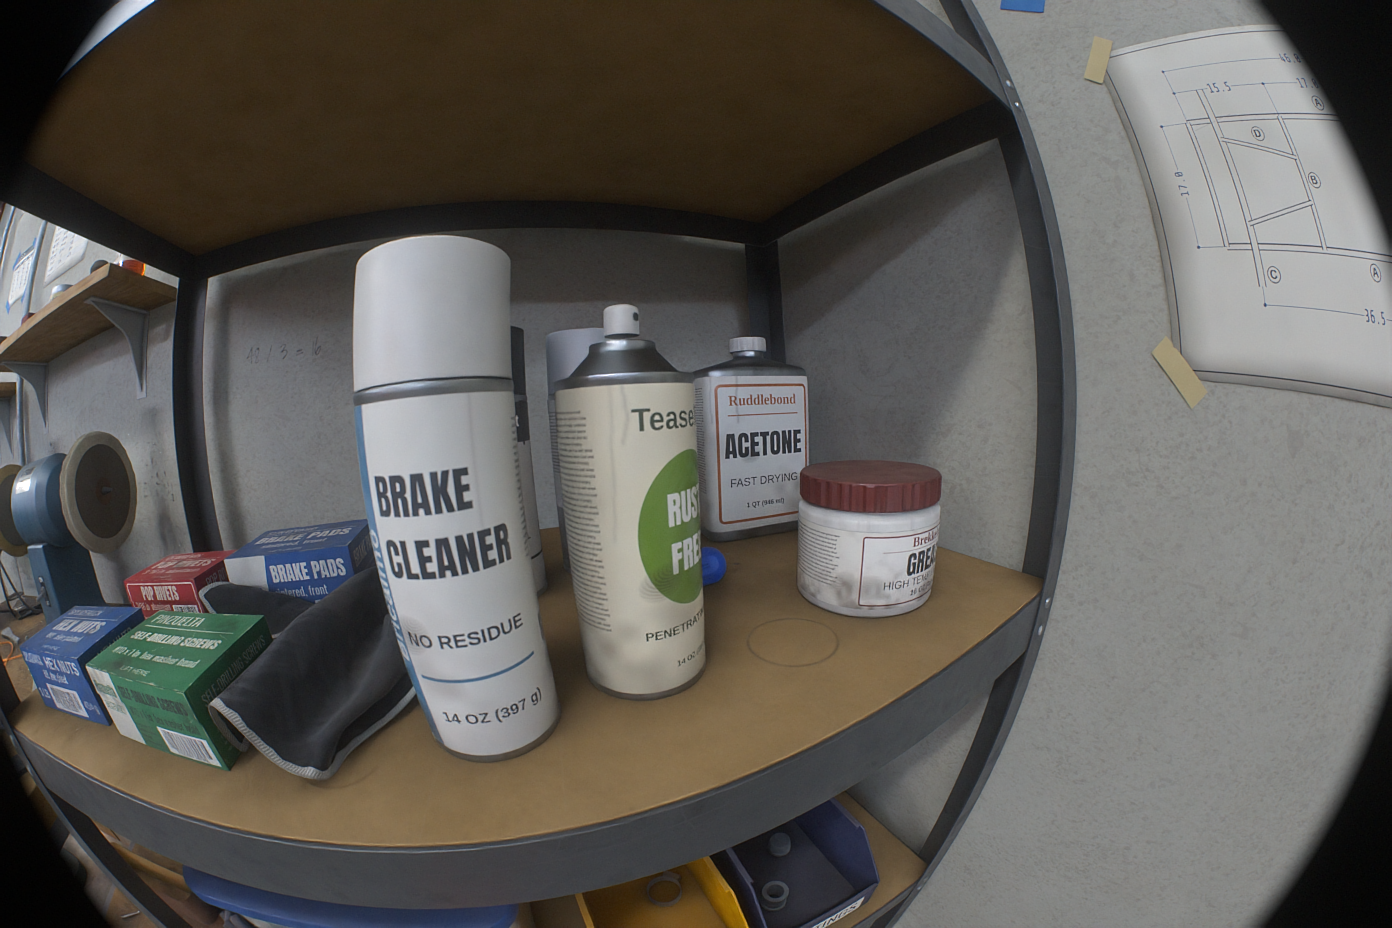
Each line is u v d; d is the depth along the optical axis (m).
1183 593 0.152
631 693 0.187
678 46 0.205
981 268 0.304
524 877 0.102
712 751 0.151
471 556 0.132
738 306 0.614
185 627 0.110
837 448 0.533
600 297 0.533
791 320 0.588
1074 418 0.224
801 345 0.576
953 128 0.254
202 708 0.078
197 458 0.292
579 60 0.210
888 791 0.442
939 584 0.281
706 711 0.178
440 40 0.152
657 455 0.174
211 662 0.095
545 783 0.131
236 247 0.277
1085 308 0.220
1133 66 0.086
